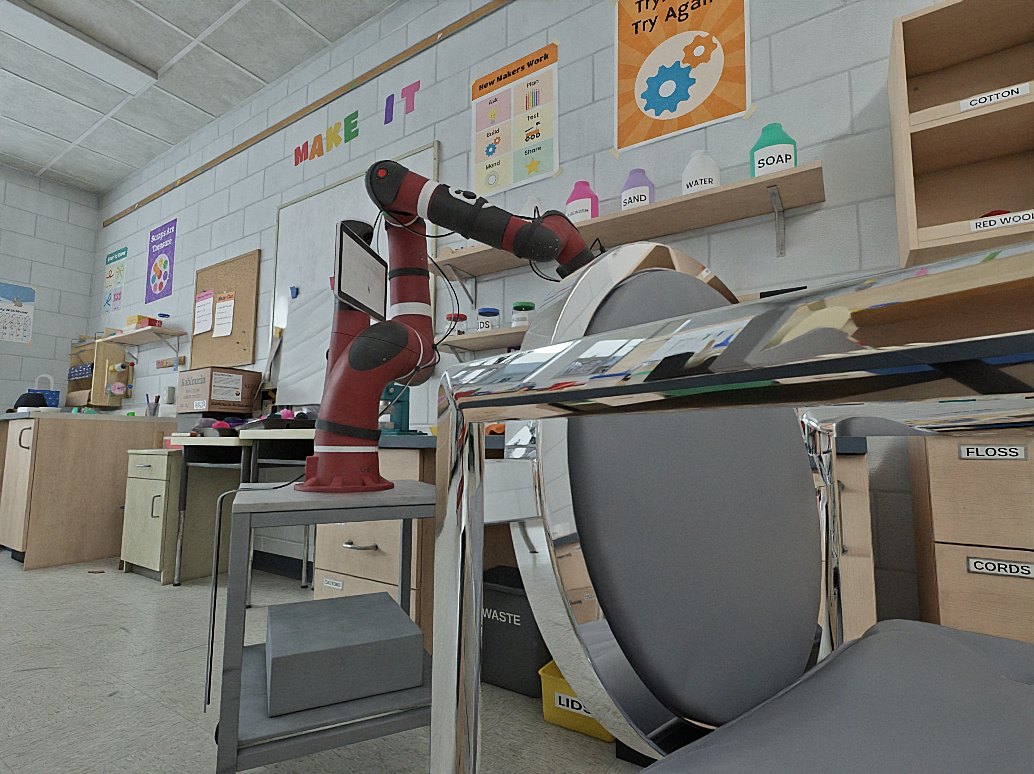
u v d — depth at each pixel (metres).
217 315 3.285
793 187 1.404
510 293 2.066
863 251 1.423
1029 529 0.914
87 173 4.243
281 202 3.034
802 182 1.377
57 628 1.919
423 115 2.433
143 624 1.968
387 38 2.628
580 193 1.749
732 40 1.667
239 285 3.175
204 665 1.610
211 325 3.320
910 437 1.249
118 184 4.411
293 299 2.841
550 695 1.287
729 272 1.612
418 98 2.462
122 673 1.550
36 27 2.691
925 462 1.019
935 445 0.995
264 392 2.944
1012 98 1.087
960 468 0.972
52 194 4.365
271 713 0.895
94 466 3.048
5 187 4.122
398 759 1.138
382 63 2.618
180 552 2.518
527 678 1.423
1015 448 0.932
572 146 1.967
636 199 1.637
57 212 4.387
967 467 0.966
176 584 2.496
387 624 1.072
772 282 1.542
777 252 1.536
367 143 2.642
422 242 1.364
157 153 3.942
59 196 4.403
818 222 1.489
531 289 2.012
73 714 1.315
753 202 1.492
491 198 2.162
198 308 3.427
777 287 1.533
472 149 2.241
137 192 4.201
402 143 2.496
